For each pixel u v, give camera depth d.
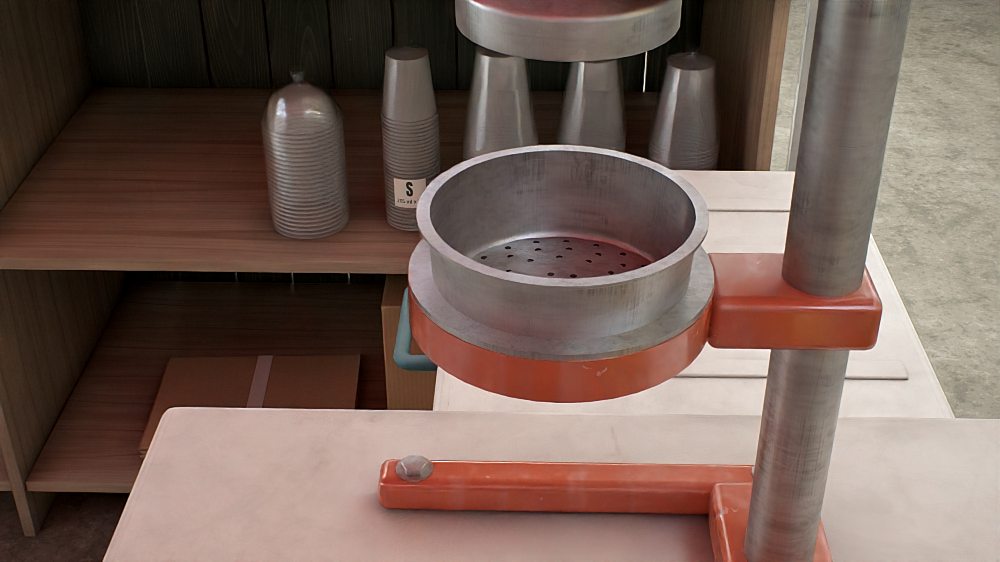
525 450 0.738
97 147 1.840
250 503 0.699
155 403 1.876
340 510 0.694
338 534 0.678
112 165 1.789
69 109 1.926
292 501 0.701
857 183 0.496
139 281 2.222
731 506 0.652
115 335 2.078
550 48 0.442
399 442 0.744
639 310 0.494
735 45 1.623
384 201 1.695
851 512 0.692
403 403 1.741
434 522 0.686
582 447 0.740
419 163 1.578
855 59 0.469
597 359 0.486
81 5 1.961
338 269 1.568
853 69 0.471
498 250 0.578
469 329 0.498
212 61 2.005
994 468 0.723
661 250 0.564
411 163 1.577
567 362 0.485
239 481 0.715
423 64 1.526
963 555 0.663
